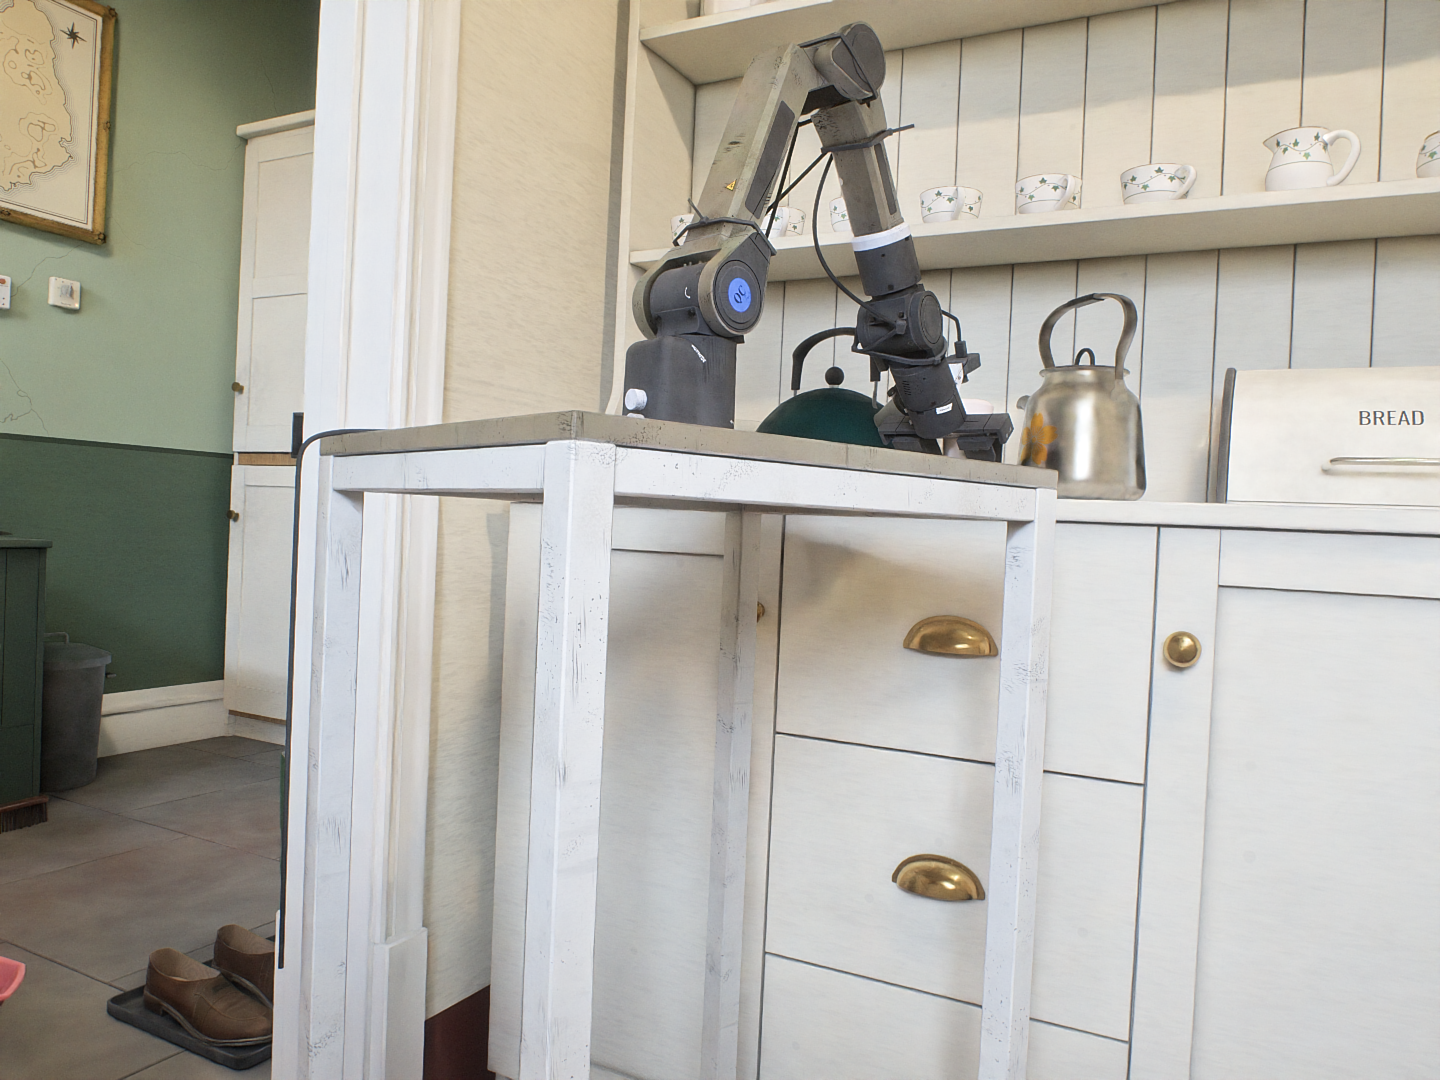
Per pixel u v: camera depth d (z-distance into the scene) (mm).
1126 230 1328
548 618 564
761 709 1237
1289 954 984
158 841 2538
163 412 3499
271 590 3601
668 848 1304
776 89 869
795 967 1214
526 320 1502
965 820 1123
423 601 1323
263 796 2980
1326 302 1333
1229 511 995
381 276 1282
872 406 1294
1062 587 1078
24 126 3036
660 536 1304
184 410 3568
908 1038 1150
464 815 1432
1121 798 1049
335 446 814
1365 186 1160
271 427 3596
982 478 784
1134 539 1046
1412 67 1290
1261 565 992
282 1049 1354
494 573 1465
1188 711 1021
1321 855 973
